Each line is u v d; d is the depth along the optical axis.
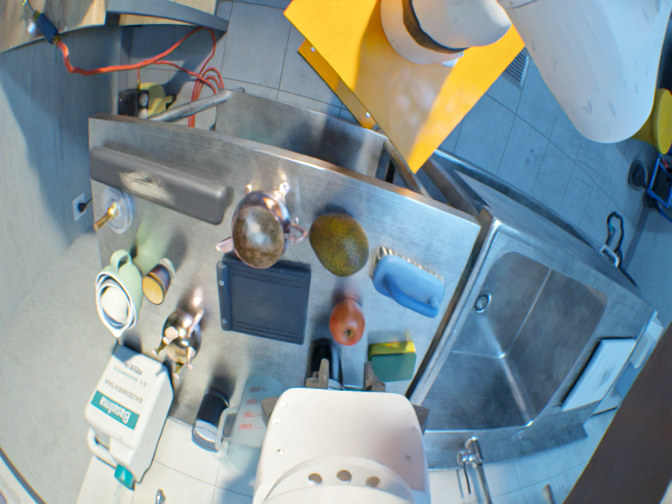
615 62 0.089
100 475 0.381
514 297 0.882
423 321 0.524
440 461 0.721
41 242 0.630
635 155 1.233
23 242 0.517
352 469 0.096
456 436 0.731
